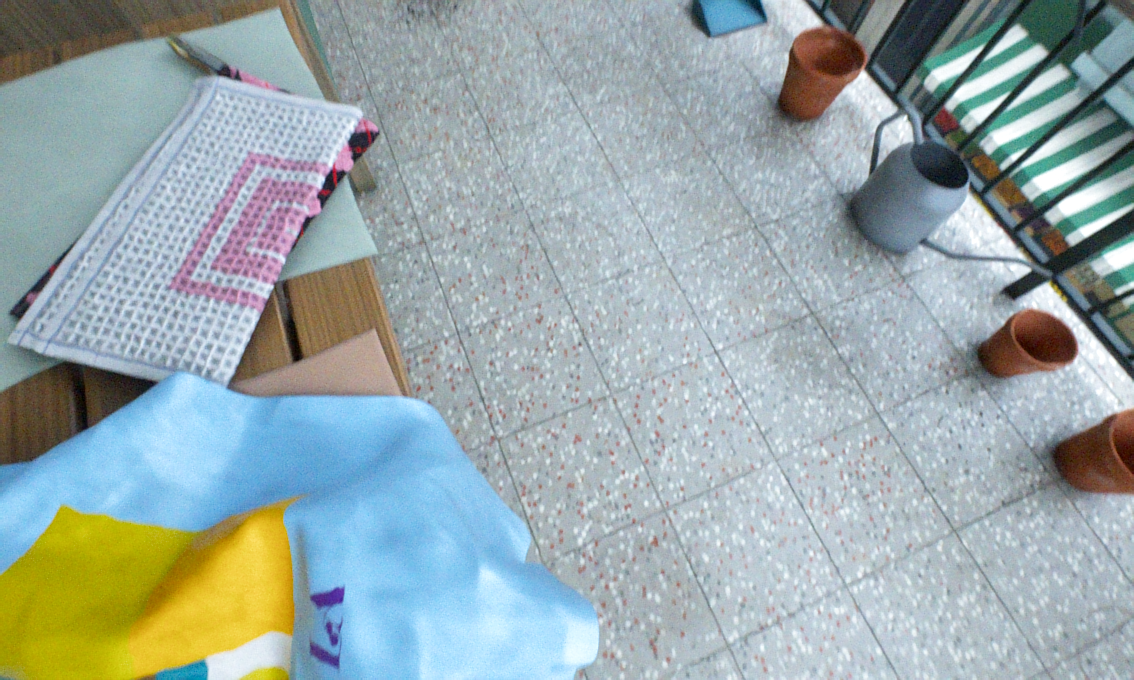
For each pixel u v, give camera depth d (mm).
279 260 359
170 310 342
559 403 1104
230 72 423
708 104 1442
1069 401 1130
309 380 341
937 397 1127
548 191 1316
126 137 415
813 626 951
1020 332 1136
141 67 445
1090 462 993
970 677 925
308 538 246
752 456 1070
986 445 1089
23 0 741
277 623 260
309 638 244
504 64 1484
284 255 362
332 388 339
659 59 1506
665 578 977
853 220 1303
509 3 1585
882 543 1009
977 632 953
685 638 939
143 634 229
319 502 257
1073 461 1031
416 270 1220
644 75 1480
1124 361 1065
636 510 1024
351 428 328
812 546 1004
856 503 1038
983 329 1193
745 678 917
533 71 1476
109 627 230
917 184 1122
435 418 338
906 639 946
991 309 1214
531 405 1101
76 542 264
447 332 1161
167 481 291
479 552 248
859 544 1008
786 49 1536
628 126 1405
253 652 256
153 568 264
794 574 984
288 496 284
